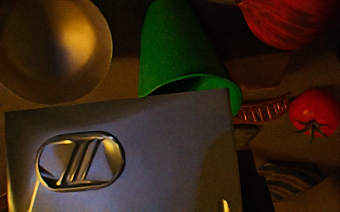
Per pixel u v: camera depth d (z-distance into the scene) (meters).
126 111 0.125
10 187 0.124
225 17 0.359
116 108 0.125
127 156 0.124
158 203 0.122
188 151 0.124
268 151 0.630
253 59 0.363
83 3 0.300
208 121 0.124
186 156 0.123
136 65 0.395
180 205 0.122
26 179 0.124
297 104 0.471
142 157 0.124
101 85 0.413
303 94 0.475
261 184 0.138
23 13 0.309
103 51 0.315
